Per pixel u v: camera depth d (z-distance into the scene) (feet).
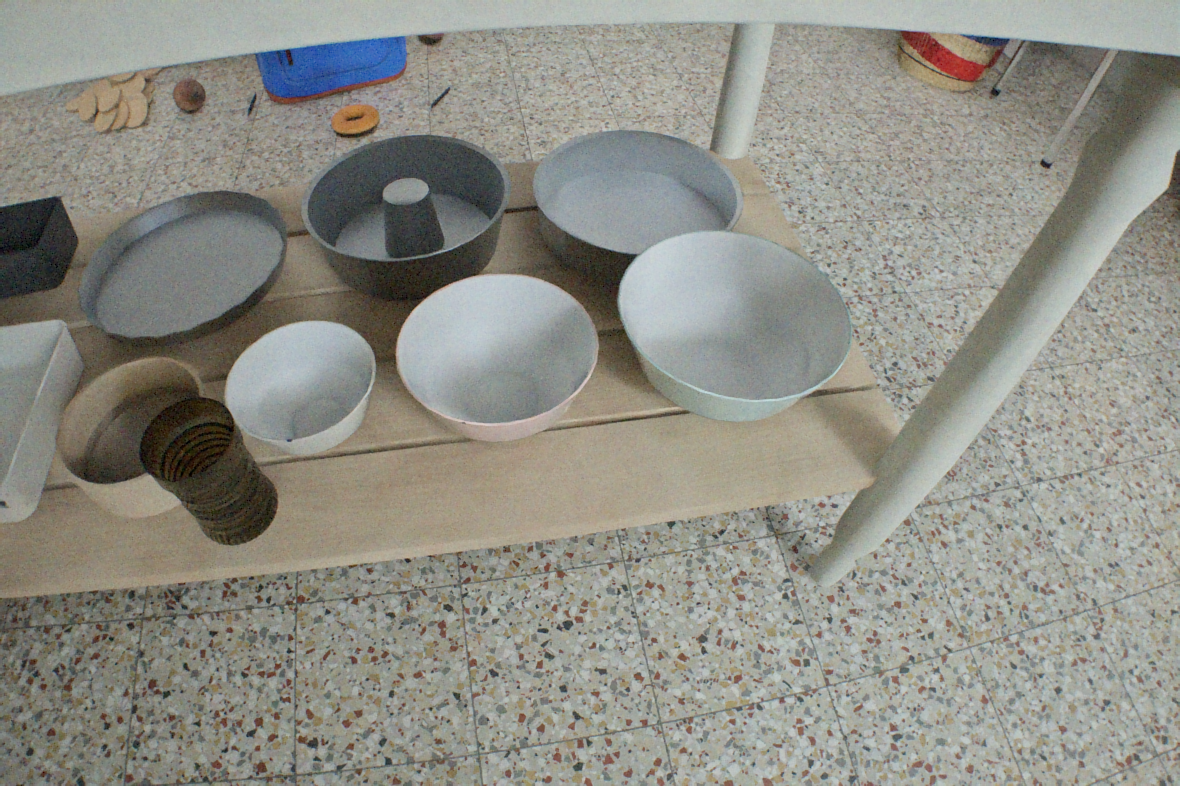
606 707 2.370
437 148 2.683
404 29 0.679
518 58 5.255
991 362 1.535
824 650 2.518
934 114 5.109
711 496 2.017
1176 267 4.135
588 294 2.506
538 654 2.479
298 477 1.992
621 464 2.073
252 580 2.584
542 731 2.309
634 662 2.475
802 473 2.077
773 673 2.461
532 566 2.692
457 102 4.795
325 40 0.669
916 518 2.881
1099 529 2.862
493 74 5.075
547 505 1.978
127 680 2.296
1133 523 2.884
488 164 2.603
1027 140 5.002
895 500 2.042
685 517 2.029
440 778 2.191
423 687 2.381
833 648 2.523
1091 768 2.217
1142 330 3.710
